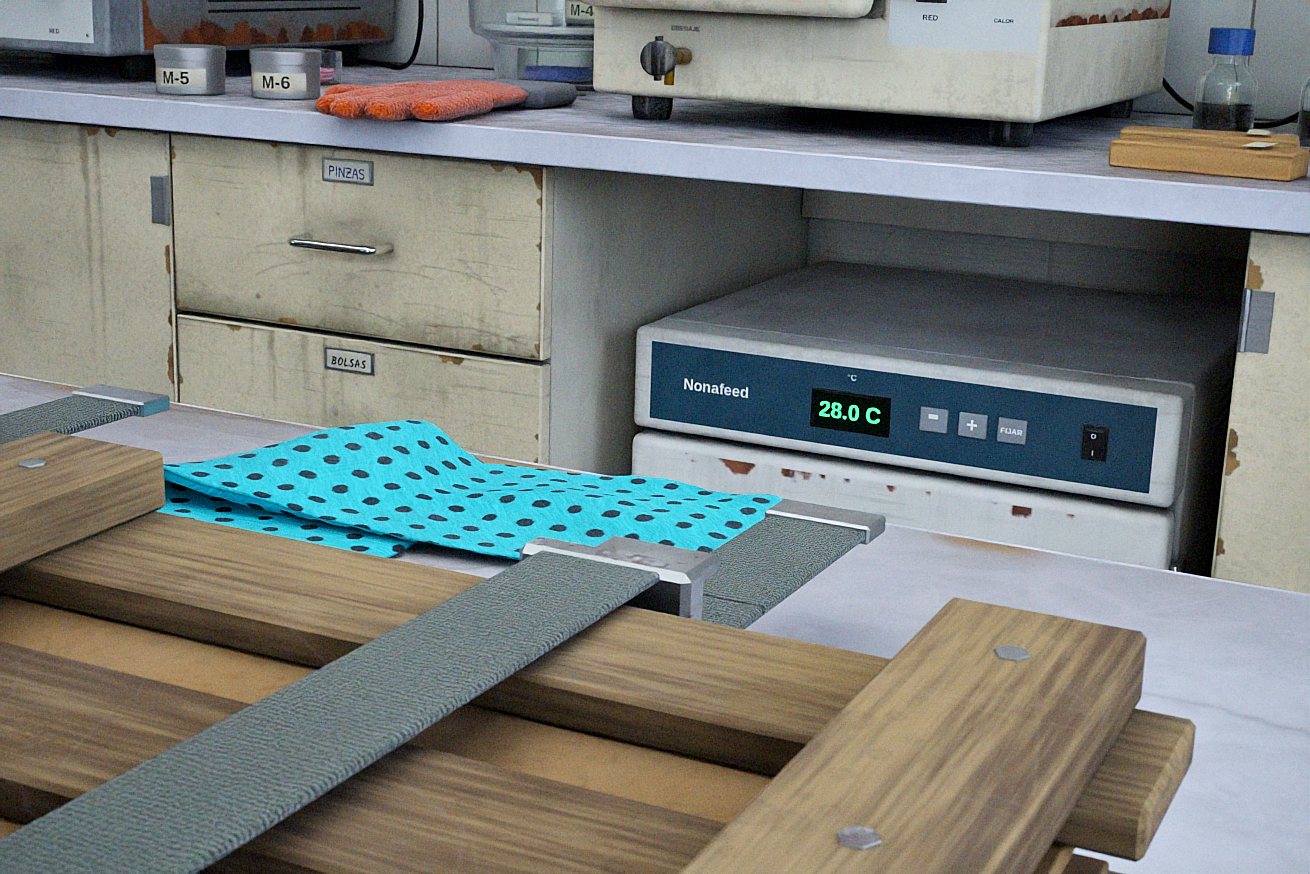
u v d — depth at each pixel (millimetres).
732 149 1581
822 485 1726
